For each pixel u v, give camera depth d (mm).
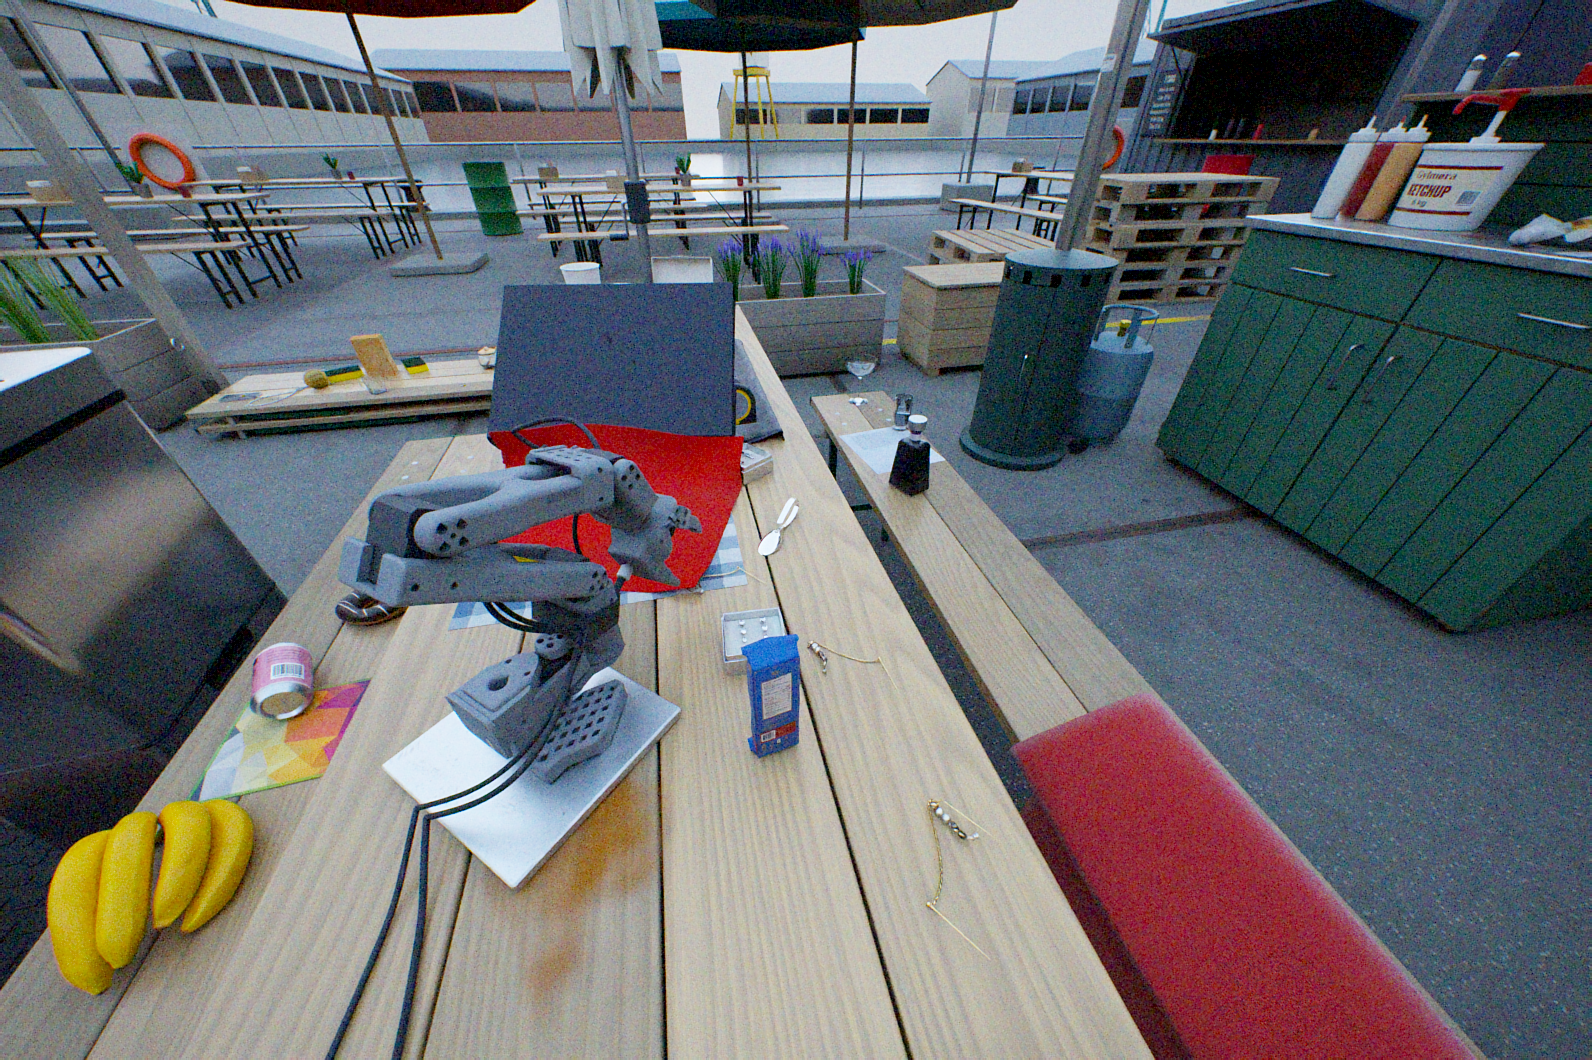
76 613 787
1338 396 1670
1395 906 1000
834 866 351
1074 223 1899
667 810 381
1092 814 631
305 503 2137
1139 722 671
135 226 7739
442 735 418
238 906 600
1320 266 1669
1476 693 1376
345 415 2627
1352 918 507
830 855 357
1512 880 1033
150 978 549
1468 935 963
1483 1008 883
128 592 867
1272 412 1864
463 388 2691
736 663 466
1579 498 1241
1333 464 1708
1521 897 1010
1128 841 605
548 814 368
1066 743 687
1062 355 2029
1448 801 1155
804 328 3010
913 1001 296
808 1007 295
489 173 7523
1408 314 1485
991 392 2231
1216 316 2009
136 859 564
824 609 542
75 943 524
